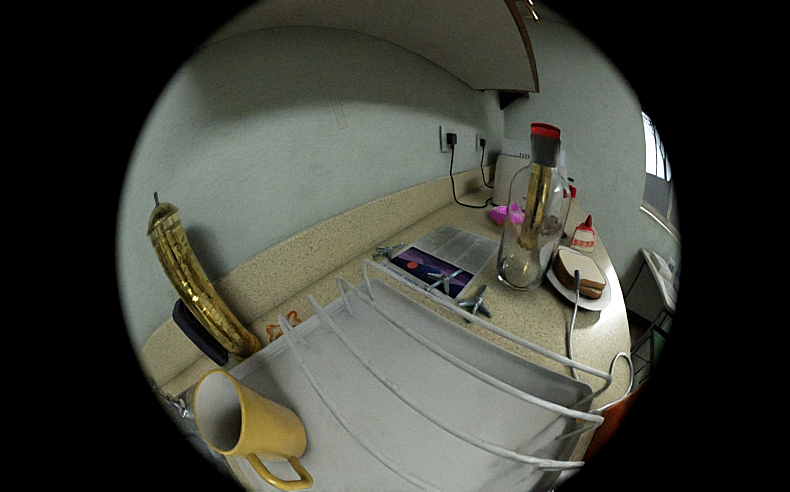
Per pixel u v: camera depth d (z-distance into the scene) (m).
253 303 0.222
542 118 0.782
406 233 0.443
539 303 0.212
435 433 0.101
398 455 0.083
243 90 0.109
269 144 0.187
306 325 0.213
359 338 0.206
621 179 0.440
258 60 0.092
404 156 0.405
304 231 0.271
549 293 0.222
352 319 0.233
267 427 0.056
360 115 0.280
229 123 0.122
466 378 0.148
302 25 0.087
